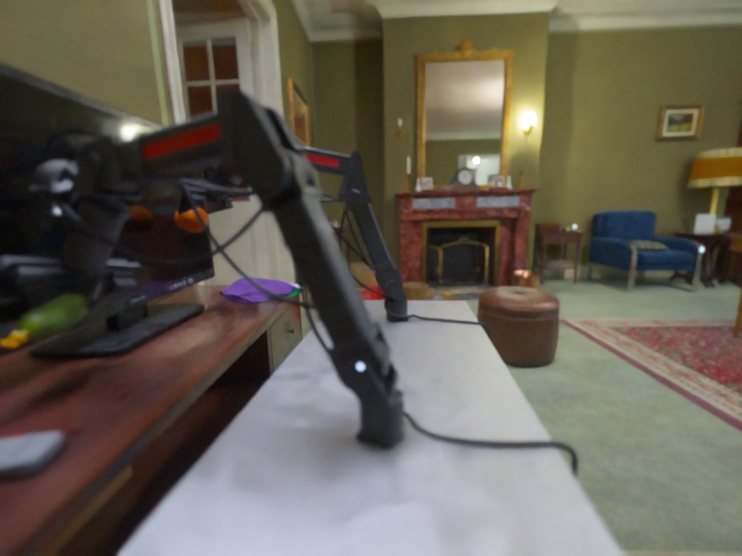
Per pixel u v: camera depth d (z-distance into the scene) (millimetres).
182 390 505
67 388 518
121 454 380
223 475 392
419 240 3849
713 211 3771
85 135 650
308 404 535
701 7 3556
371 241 875
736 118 3910
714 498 1021
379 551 299
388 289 892
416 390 569
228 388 898
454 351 725
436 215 3651
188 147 412
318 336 499
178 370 571
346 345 411
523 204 3565
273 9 2512
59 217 511
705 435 1302
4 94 512
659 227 4174
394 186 3801
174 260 920
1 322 503
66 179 469
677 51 3798
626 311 2883
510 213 3621
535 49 3488
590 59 3843
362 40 3882
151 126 835
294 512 341
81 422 430
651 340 2223
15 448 355
